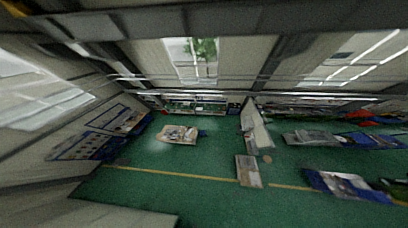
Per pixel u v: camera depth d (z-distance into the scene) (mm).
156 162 3272
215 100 4608
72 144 2480
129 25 1718
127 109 4118
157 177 2918
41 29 1904
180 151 3564
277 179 2789
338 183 2240
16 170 1901
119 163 3148
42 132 2162
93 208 2268
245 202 2425
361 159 3157
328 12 1369
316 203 2373
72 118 2550
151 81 3786
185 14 1518
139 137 4127
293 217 2204
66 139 2453
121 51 2667
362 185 2022
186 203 2442
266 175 2876
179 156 3415
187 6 1378
